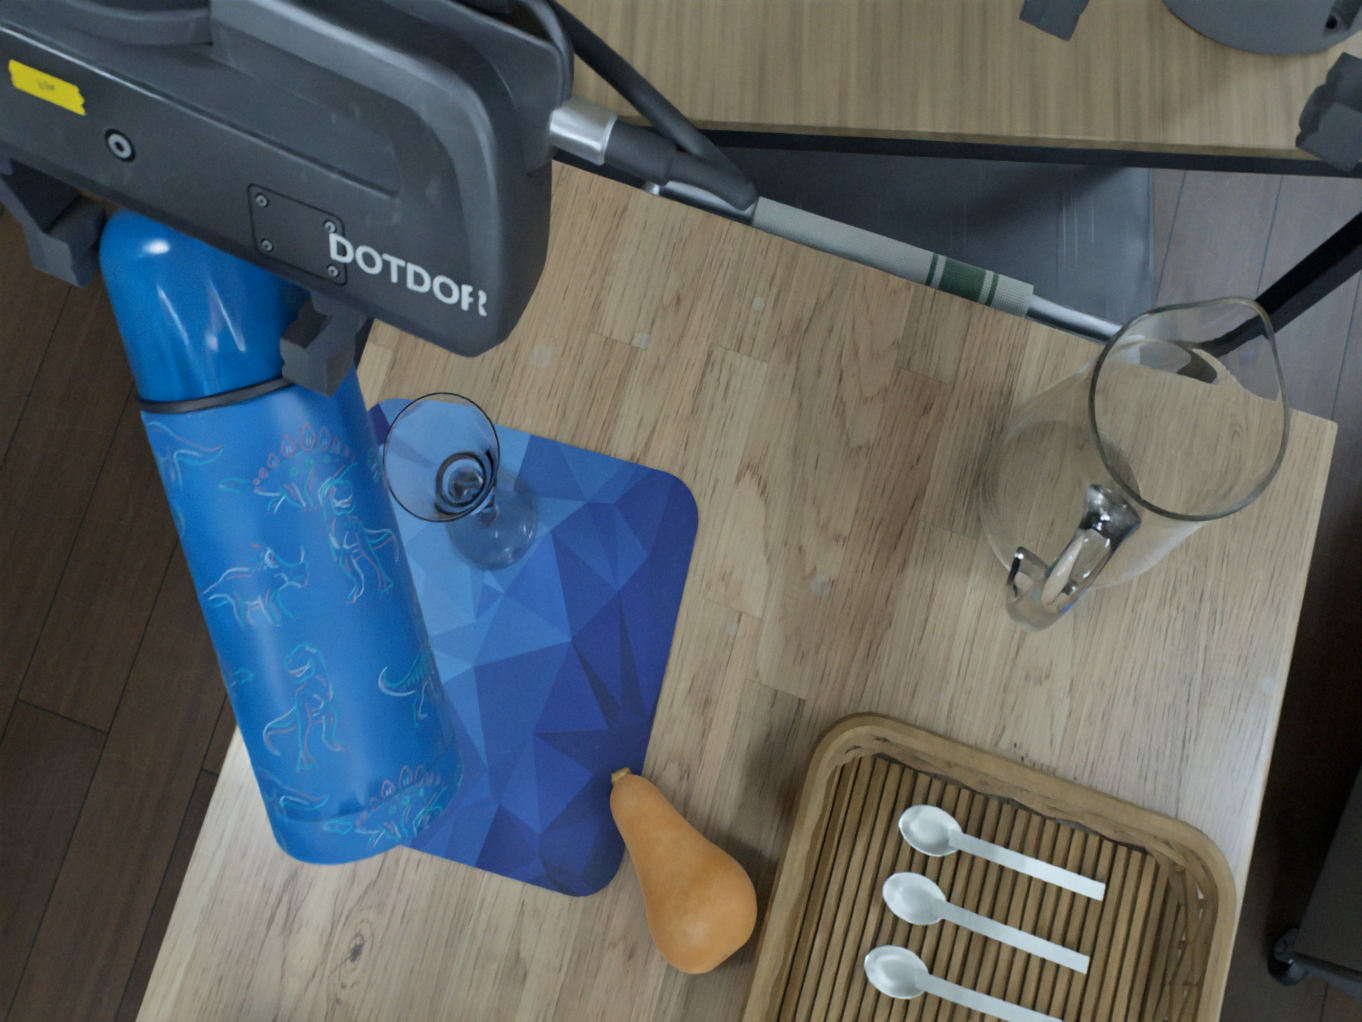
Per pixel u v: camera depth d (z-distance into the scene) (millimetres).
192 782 1652
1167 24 932
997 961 734
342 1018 735
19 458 1730
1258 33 910
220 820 755
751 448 794
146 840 1639
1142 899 737
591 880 746
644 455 794
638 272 815
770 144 954
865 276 814
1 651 1683
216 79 266
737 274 815
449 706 764
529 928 743
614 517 785
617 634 772
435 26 253
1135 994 728
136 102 275
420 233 276
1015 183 1530
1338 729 1660
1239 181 1796
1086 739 762
